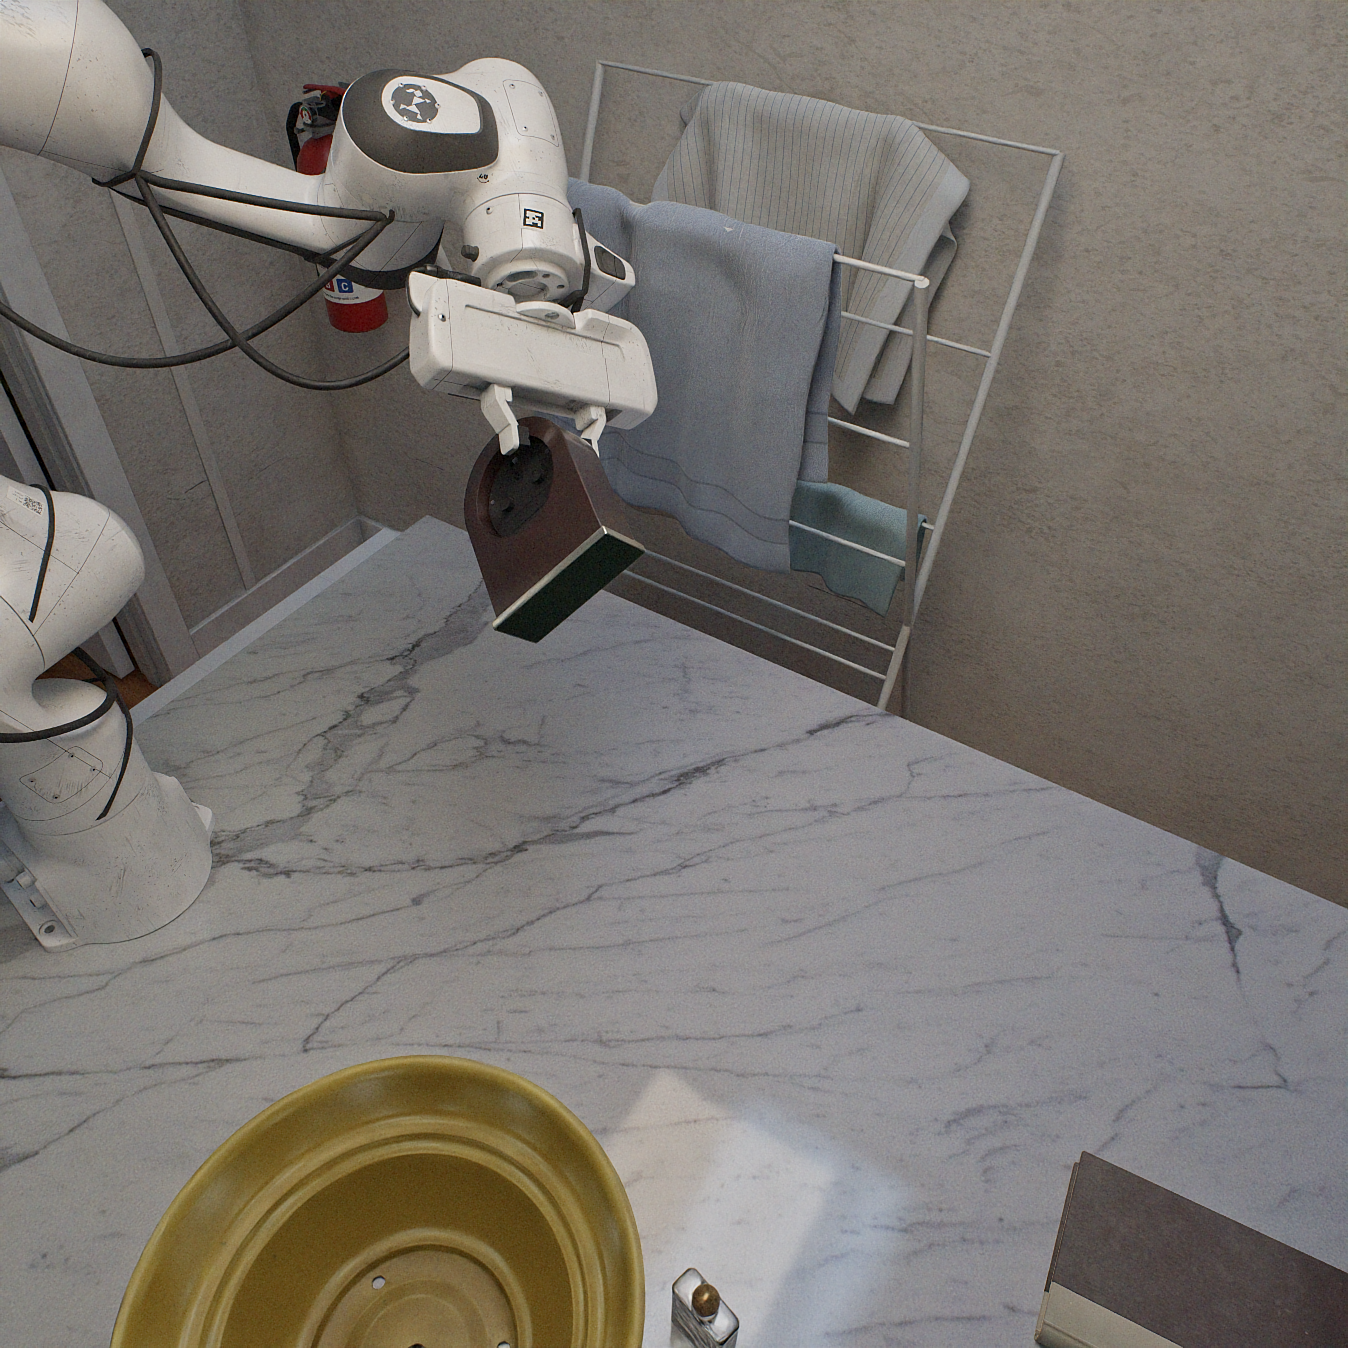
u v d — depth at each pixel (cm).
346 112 75.7
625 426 86.7
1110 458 147.0
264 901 101.6
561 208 80.9
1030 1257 80.2
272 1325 73.1
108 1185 82.8
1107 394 142.0
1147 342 135.4
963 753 116.7
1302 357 127.0
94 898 94.9
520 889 103.1
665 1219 81.7
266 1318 72.9
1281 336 126.8
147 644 218.6
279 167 84.3
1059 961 98.4
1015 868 105.8
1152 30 115.9
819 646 198.6
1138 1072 90.8
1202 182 121.8
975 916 101.7
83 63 67.4
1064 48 121.2
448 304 74.8
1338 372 125.9
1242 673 155.7
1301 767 159.7
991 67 126.3
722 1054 91.4
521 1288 76.8
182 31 175.2
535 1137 76.4
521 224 78.7
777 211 143.3
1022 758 188.3
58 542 79.5
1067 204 130.8
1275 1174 84.9
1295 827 166.5
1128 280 132.2
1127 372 138.9
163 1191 82.6
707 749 116.5
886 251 136.2
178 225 187.5
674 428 122.3
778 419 112.5
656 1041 92.1
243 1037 91.7
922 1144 86.2
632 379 84.5
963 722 190.7
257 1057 90.5
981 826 109.5
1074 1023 94.0
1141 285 131.7
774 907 102.1
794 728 119.0
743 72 142.5
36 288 169.3
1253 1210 82.9
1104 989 96.4
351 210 78.3
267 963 96.9
